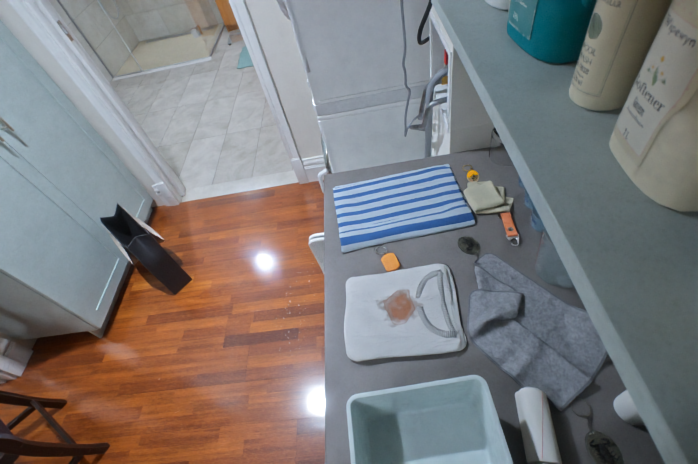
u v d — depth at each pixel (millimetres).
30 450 1337
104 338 2007
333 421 685
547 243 836
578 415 617
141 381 1809
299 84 1979
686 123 298
